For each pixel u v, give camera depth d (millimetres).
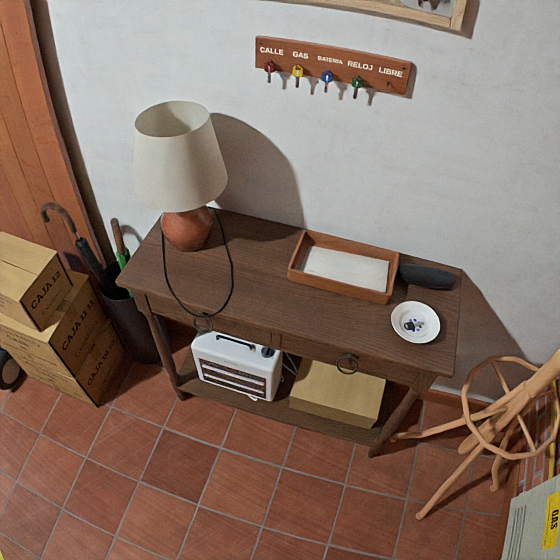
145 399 1781
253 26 871
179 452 1649
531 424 1596
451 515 1518
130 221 1517
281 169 1161
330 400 1548
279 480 1603
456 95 861
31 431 1628
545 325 1298
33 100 1110
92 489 1511
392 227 1200
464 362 1575
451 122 914
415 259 1241
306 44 860
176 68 1002
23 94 1099
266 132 1084
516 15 679
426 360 1035
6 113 1177
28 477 1496
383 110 946
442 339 1075
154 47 967
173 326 1982
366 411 1526
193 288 1138
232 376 1558
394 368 1109
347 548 1441
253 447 1684
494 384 1631
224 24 882
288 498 1559
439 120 920
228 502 1535
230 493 1559
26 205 1532
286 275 1180
